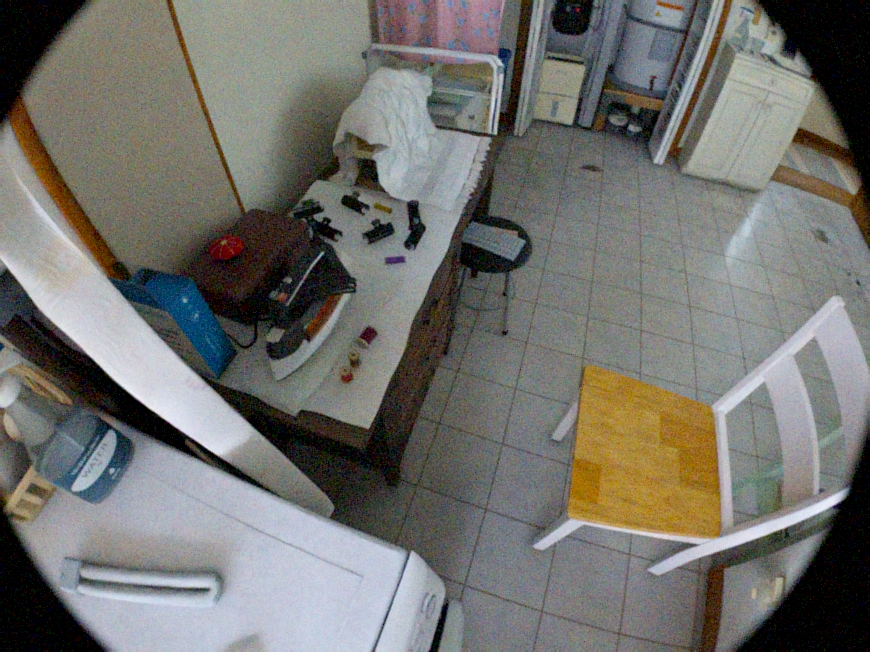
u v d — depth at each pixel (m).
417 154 1.345
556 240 2.252
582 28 2.914
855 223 2.463
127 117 0.714
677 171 2.764
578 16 2.837
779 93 2.054
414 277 1.013
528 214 2.407
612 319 1.883
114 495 0.468
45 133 0.571
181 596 0.385
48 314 0.268
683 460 0.967
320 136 1.450
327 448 1.304
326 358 0.854
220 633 0.378
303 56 1.219
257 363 0.846
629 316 1.894
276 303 0.756
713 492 0.910
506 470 1.437
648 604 1.139
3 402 0.327
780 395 0.825
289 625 0.388
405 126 1.256
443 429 1.540
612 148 2.955
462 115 1.740
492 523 1.321
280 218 1.000
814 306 1.931
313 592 0.409
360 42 1.510
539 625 1.122
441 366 1.724
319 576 0.420
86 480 0.425
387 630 0.387
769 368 0.874
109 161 0.708
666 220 2.382
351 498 1.377
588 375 1.134
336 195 1.248
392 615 0.396
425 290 0.983
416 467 1.447
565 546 1.267
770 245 2.249
